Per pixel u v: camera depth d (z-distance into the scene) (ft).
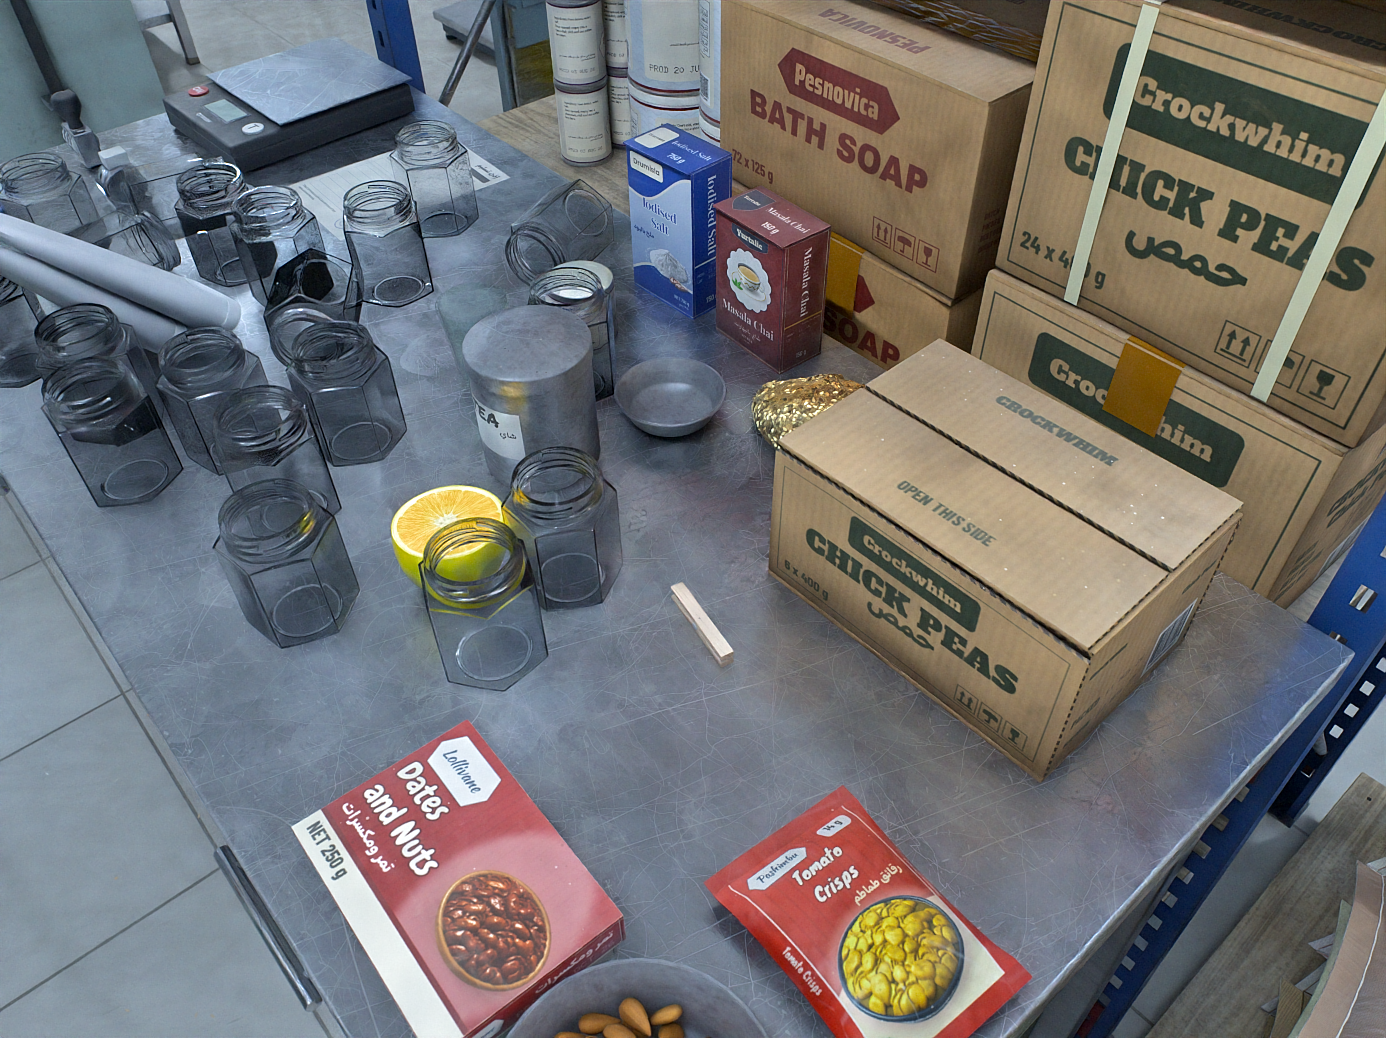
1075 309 2.791
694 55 4.118
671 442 2.941
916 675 2.326
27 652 6.024
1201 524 2.089
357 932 1.823
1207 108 2.268
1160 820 2.117
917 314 3.245
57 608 6.250
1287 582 2.781
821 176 3.278
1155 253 2.519
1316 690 2.330
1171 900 4.897
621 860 2.076
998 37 2.972
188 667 2.423
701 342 3.265
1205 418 2.617
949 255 3.038
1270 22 2.177
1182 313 2.540
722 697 2.342
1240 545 2.717
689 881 2.044
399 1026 1.865
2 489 3.356
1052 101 2.552
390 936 1.817
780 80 3.226
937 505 2.138
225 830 2.137
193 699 2.361
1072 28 2.428
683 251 3.207
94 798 5.362
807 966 1.828
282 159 4.153
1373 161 2.069
